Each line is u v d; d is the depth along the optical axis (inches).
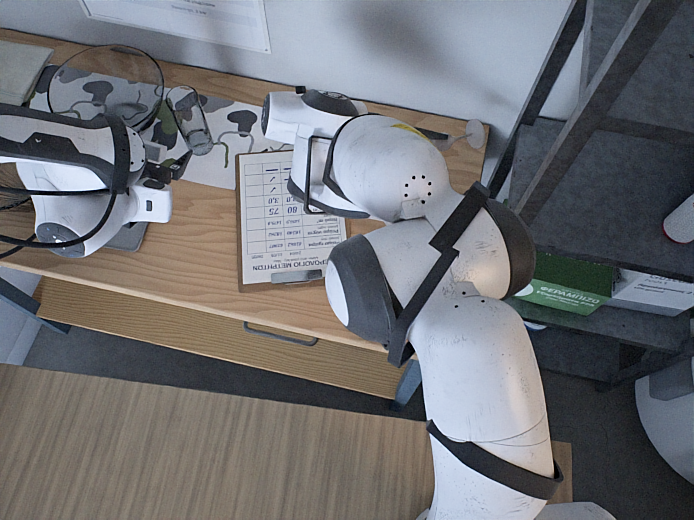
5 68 50.48
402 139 22.24
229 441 36.90
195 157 47.54
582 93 29.98
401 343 20.03
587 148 45.99
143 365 74.04
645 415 67.34
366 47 44.84
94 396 37.89
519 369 18.70
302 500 35.55
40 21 51.09
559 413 72.71
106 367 73.83
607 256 42.04
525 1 37.89
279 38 46.12
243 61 49.66
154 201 35.86
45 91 49.98
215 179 46.71
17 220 44.79
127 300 68.68
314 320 41.95
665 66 30.18
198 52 49.95
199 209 45.56
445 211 22.08
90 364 73.95
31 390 37.97
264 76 50.84
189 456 36.47
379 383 65.23
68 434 36.87
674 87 29.61
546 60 40.82
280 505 35.41
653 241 42.64
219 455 36.53
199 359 74.52
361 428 37.41
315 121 33.10
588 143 46.19
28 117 25.89
